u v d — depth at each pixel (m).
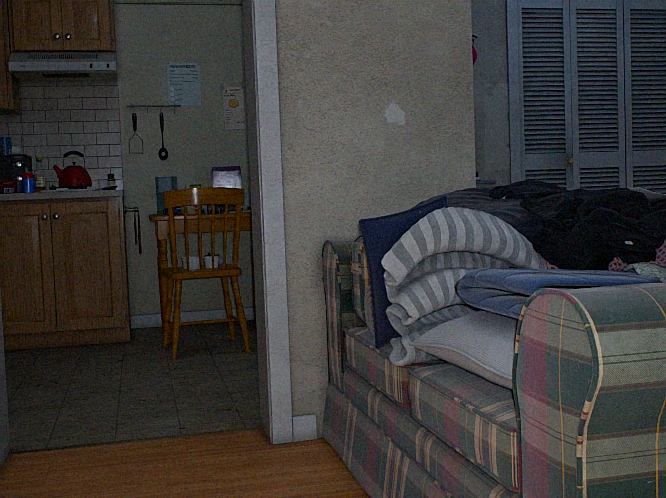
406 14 2.918
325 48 2.840
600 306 1.209
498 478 1.506
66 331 4.929
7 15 4.973
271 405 2.830
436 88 2.964
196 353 4.552
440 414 1.781
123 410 3.378
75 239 4.824
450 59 2.974
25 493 2.454
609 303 1.217
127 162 5.470
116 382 3.903
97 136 5.418
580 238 1.933
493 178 5.200
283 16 2.793
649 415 1.230
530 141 5.278
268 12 2.762
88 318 4.863
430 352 1.915
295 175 2.831
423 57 2.944
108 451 2.834
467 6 2.983
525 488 1.388
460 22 2.978
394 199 2.938
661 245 1.893
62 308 4.826
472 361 1.691
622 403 1.204
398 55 2.917
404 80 2.928
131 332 5.358
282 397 2.839
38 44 5.002
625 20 5.365
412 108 2.941
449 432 1.738
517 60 5.177
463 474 1.687
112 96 5.426
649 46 5.415
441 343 1.843
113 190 4.840
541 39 5.258
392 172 2.931
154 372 4.095
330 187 2.869
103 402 3.525
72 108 5.376
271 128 2.783
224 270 4.476
